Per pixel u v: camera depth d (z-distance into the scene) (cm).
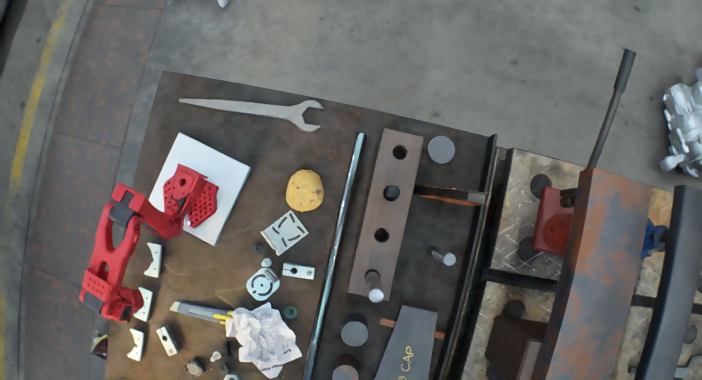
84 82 173.7
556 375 61.1
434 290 82.1
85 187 170.6
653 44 170.6
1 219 170.9
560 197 85.2
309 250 83.1
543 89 170.0
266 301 82.6
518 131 169.1
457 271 82.3
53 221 169.9
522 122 169.3
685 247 66.5
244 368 81.7
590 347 61.3
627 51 65.0
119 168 171.1
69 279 168.1
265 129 84.7
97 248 58.0
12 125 173.7
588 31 171.4
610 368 60.9
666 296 66.3
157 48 174.1
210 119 85.0
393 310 82.0
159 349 82.2
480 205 79.6
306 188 81.0
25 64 175.7
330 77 171.7
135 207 57.9
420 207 83.2
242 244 83.3
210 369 81.8
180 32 174.4
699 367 84.0
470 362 85.9
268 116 84.0
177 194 75.4
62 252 168.9
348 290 76.3
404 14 173.0
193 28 174.4
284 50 172.8
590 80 170.0
